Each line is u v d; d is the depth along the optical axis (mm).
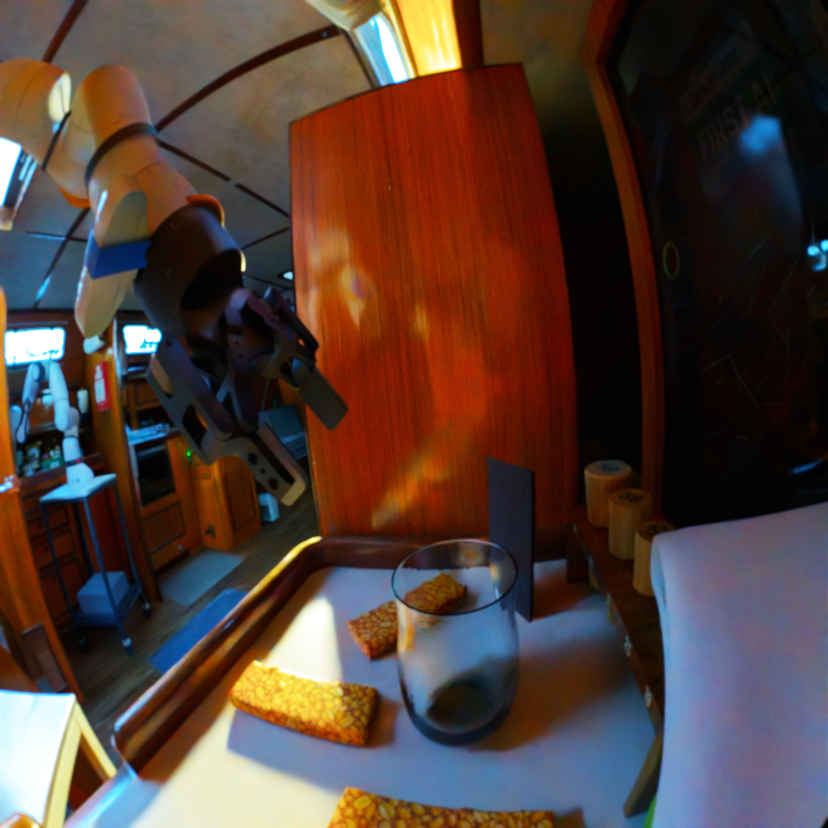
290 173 408
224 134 966
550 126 452
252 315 209
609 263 848
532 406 371
